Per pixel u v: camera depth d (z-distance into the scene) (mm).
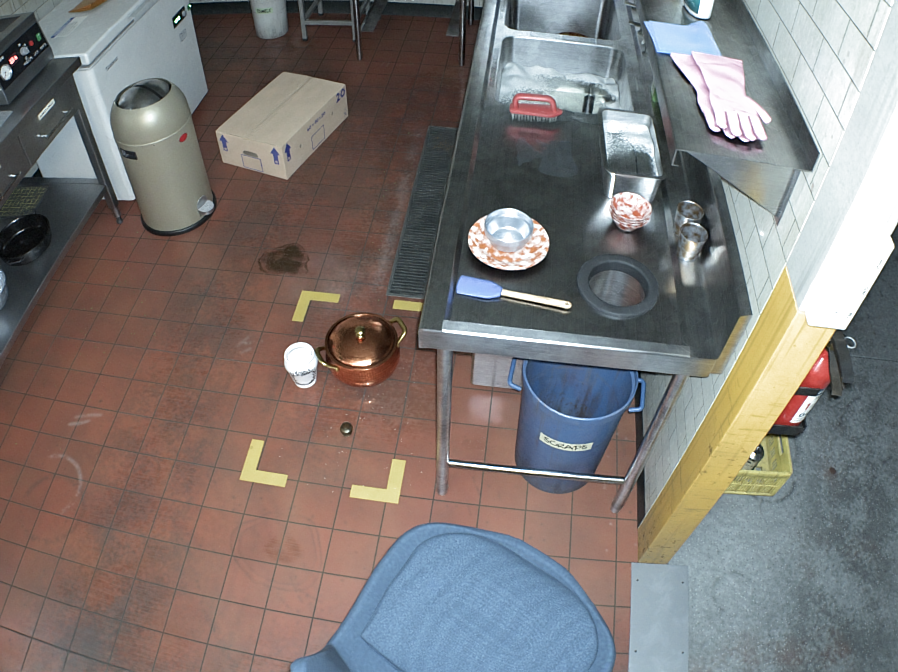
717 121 1120
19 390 2454
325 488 2226
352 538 2114
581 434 1887
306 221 3048
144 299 2757
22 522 2096
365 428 2374
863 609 1879
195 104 3582
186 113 2701
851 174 926
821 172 1039
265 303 2739
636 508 2170
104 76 2649
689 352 1475
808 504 2146
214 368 2534
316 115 3279
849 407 2397
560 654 1296
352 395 2461
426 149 3385
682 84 1232
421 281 2822
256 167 3261
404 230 3005
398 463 2286
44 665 1782
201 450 2309
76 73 2548
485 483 2239
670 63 1285
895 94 780
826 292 1023
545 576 1428
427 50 4055
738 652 1836
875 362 2534
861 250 934
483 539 1480
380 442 2339
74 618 1894
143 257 2917
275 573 2034
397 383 2494
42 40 2316
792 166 1076
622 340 1497
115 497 2181
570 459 2009
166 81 2728
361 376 2397
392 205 3113
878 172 866
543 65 2509
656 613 1935
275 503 2188
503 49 2454
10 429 2337
